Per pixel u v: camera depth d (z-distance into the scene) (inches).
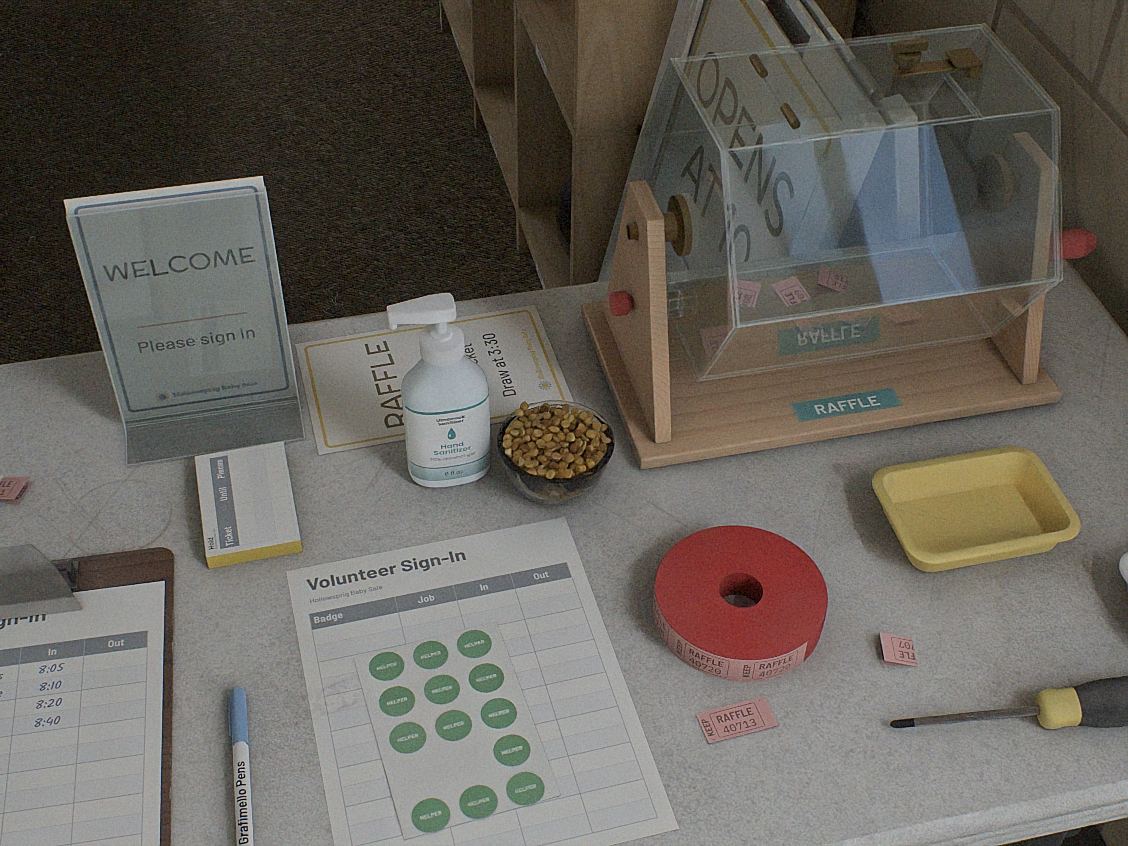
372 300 97.28
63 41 120.77
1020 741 38.90
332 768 37.99
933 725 39.22
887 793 37.71
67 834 36.35
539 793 37.49
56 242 101.31
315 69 118.17
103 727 38.61
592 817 37.07
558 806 37.28
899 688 40.07
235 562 42.84
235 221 42.39
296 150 109.82
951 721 38.90
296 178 107.21
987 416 47.88
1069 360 49.93
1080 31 56.88
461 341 41.90
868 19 75.99
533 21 84.92
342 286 98.29
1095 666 40.70
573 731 38.91
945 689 40.07
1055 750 38.71
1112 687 38.79
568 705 39.50
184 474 45.49
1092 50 56.27
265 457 45.29
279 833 36.64
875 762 38.37
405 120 112.97
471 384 42.78
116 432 46.78
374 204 105.04
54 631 40.86
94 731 38.52
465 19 116.45
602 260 83.13
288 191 106.03
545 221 97.29
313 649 40.72
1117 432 47.43
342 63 118.90
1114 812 38.62
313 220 103.56
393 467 45.83
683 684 40.06
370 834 36.64
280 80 116.89
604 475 45.71
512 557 43.23
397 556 43.20
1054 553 43.66
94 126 111.76
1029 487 44.93
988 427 47.51
